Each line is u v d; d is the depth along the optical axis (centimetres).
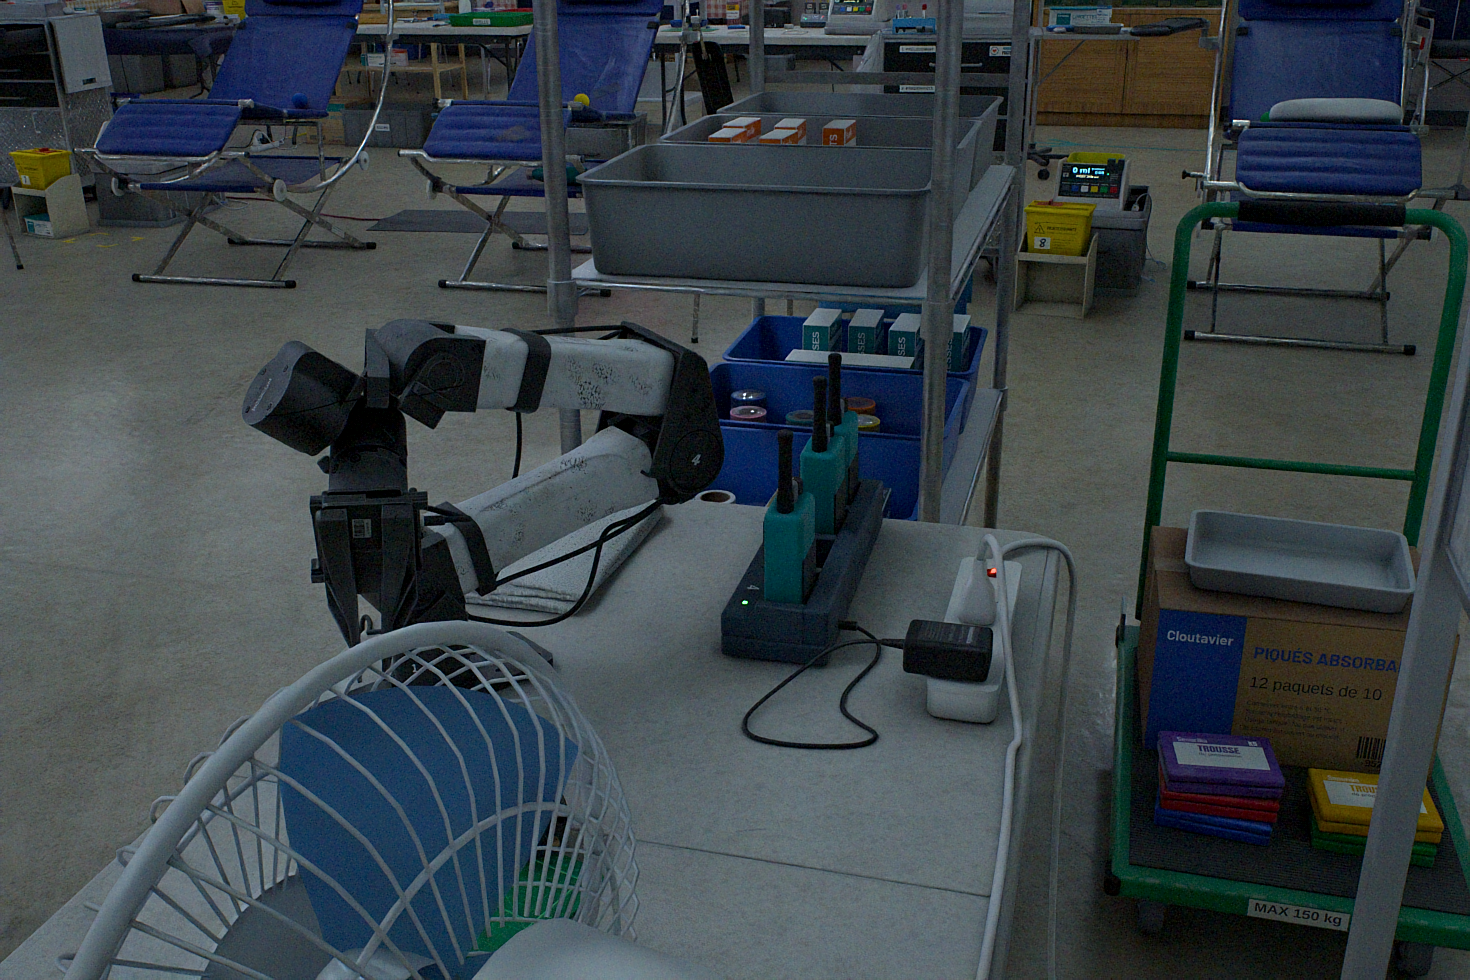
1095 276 523.5
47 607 296.0
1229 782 186.8
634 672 119.5
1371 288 503.5
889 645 113.1
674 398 116.5
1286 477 354.7
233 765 37.3
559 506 115.7
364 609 293.2
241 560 316.5
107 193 663.9
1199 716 205.4
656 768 106.0
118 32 865.0
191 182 563.5
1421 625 117.3
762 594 123.3
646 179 178.2
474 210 555.6
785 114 204.6
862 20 748.4
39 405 420.7
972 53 507.5
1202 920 199.6
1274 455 369.1
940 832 98.1
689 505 153.2
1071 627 146.3
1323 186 417.8
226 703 258.6
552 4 146.4
